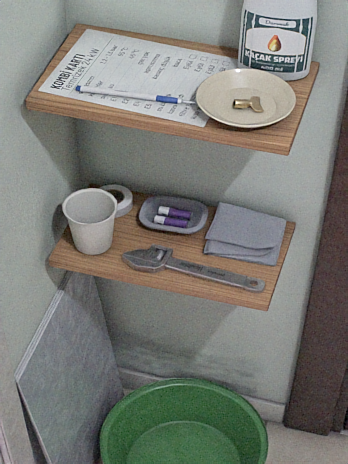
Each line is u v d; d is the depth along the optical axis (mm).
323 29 1287
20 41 1252
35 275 1542
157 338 1950
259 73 1284
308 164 1481
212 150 1513
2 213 1343
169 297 1834
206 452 2010
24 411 1658
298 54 1266
